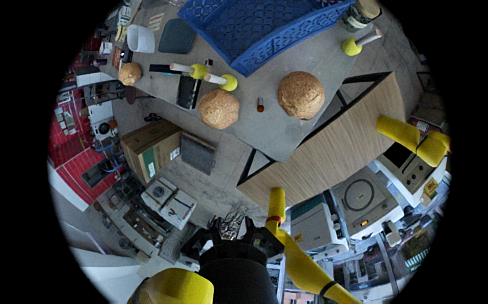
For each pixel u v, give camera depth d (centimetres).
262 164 157.3
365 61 55.3
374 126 31.5
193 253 9.6
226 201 229.2
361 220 64.0
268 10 14.6
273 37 12.8
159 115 152.1
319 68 21.6
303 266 19.0
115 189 289.8
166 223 318.5
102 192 227.5
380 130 29.0
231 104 25.0
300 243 120.7
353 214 76.0
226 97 24.1
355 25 8.1
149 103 143.0
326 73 21.7
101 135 167.2
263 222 247.6
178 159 195.9
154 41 21.4
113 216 215.0
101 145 174.6
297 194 62.4
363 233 59.9
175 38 21.5
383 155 66.2
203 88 31.7
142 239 243.9
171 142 140.1
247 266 6.5
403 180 38.1
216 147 159.7
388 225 42.1
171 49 23.9
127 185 323.6
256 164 159.6
